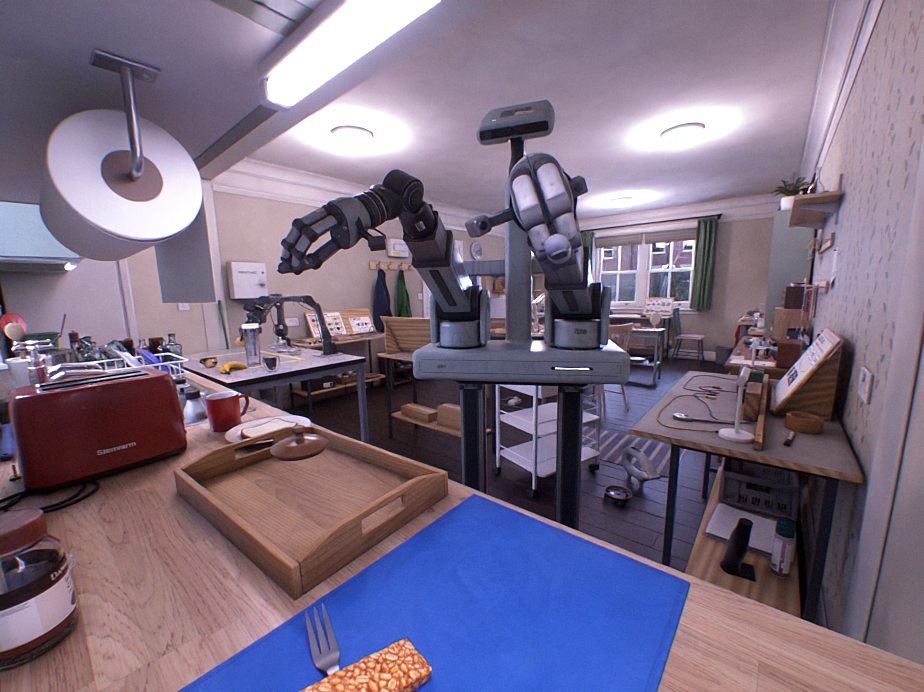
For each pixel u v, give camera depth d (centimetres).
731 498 182.3
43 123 37.1
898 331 83.6
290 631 39.7
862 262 130.3
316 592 45.1
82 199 29.1
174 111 36.1
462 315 109.6
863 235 132.8
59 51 26.4
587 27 189.6
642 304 696.2
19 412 65.7
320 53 23.9
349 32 21.9
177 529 57.8
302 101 210.7
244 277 365.9
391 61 176.2
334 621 40.8
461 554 51.0
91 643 38.3
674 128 311.1
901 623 65.0
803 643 36.6
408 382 532.2
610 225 706.2
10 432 92.9
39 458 67.2
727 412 149.4
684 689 32.8
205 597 44.4
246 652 37.3
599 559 49.4
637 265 699.8
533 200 31.6
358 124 295.5
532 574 47.1
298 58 25.4
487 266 126.3
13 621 34.9
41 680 34.3
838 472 99.9
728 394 174.0
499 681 34.1
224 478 72.2
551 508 218.0
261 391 373.2
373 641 38.3
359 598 44.0
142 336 319.4
